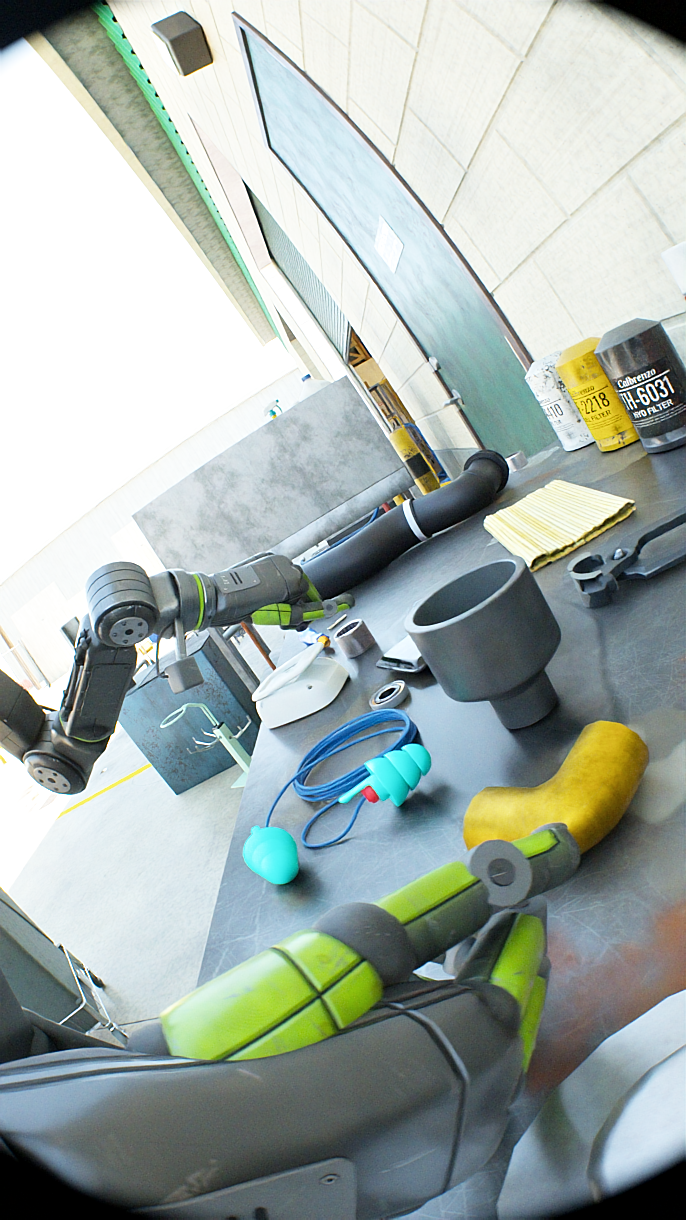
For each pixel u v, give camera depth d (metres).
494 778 0.294
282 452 2.700
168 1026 0.077
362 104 0.952
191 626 0.574
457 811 0.287
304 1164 0.056
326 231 2.180
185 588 0.559
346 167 1.369
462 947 0.156
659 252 0.569
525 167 0.687
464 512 0.844
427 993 0.092
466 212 0.987
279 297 7.094
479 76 0.568
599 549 0.479
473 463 0.893
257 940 0.270
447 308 1.528
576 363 0.697
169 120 3.773
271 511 2.763
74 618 3.029
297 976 0.087
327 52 0.842
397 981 0.097
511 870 0.120
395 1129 0.065
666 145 0.404
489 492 0.847
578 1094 0.104
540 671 0.296
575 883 0.198
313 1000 0.083
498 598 0.281
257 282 8.936
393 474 2.732
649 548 0.420
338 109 1.057
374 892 0.263
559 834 0.133
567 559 0.504
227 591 0.585
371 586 0.839
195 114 2.671
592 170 0.558
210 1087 0.063
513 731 0.323
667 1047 0.101
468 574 0.343
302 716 0.529
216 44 1.293
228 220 5.957
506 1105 0.081
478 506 0.845
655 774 0.223
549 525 0.594
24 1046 0.474
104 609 0.510
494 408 1.753
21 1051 0.459
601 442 0.747
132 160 4.893
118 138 4.318
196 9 1.098
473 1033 0.082
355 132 1.085
